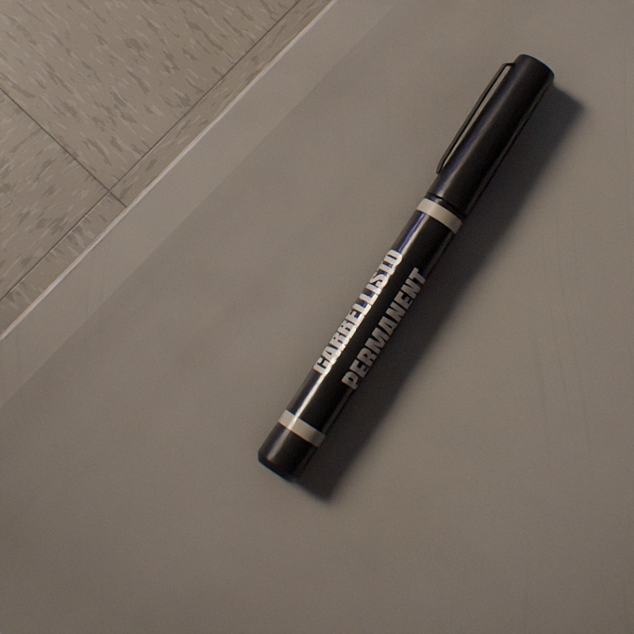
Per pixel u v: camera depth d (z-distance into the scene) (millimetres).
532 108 403
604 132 414
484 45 418
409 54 417
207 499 388
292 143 410
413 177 409
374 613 384
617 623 385
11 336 396
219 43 1449
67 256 1398
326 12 419
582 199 410
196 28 1451
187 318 398
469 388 397
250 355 397
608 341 401
